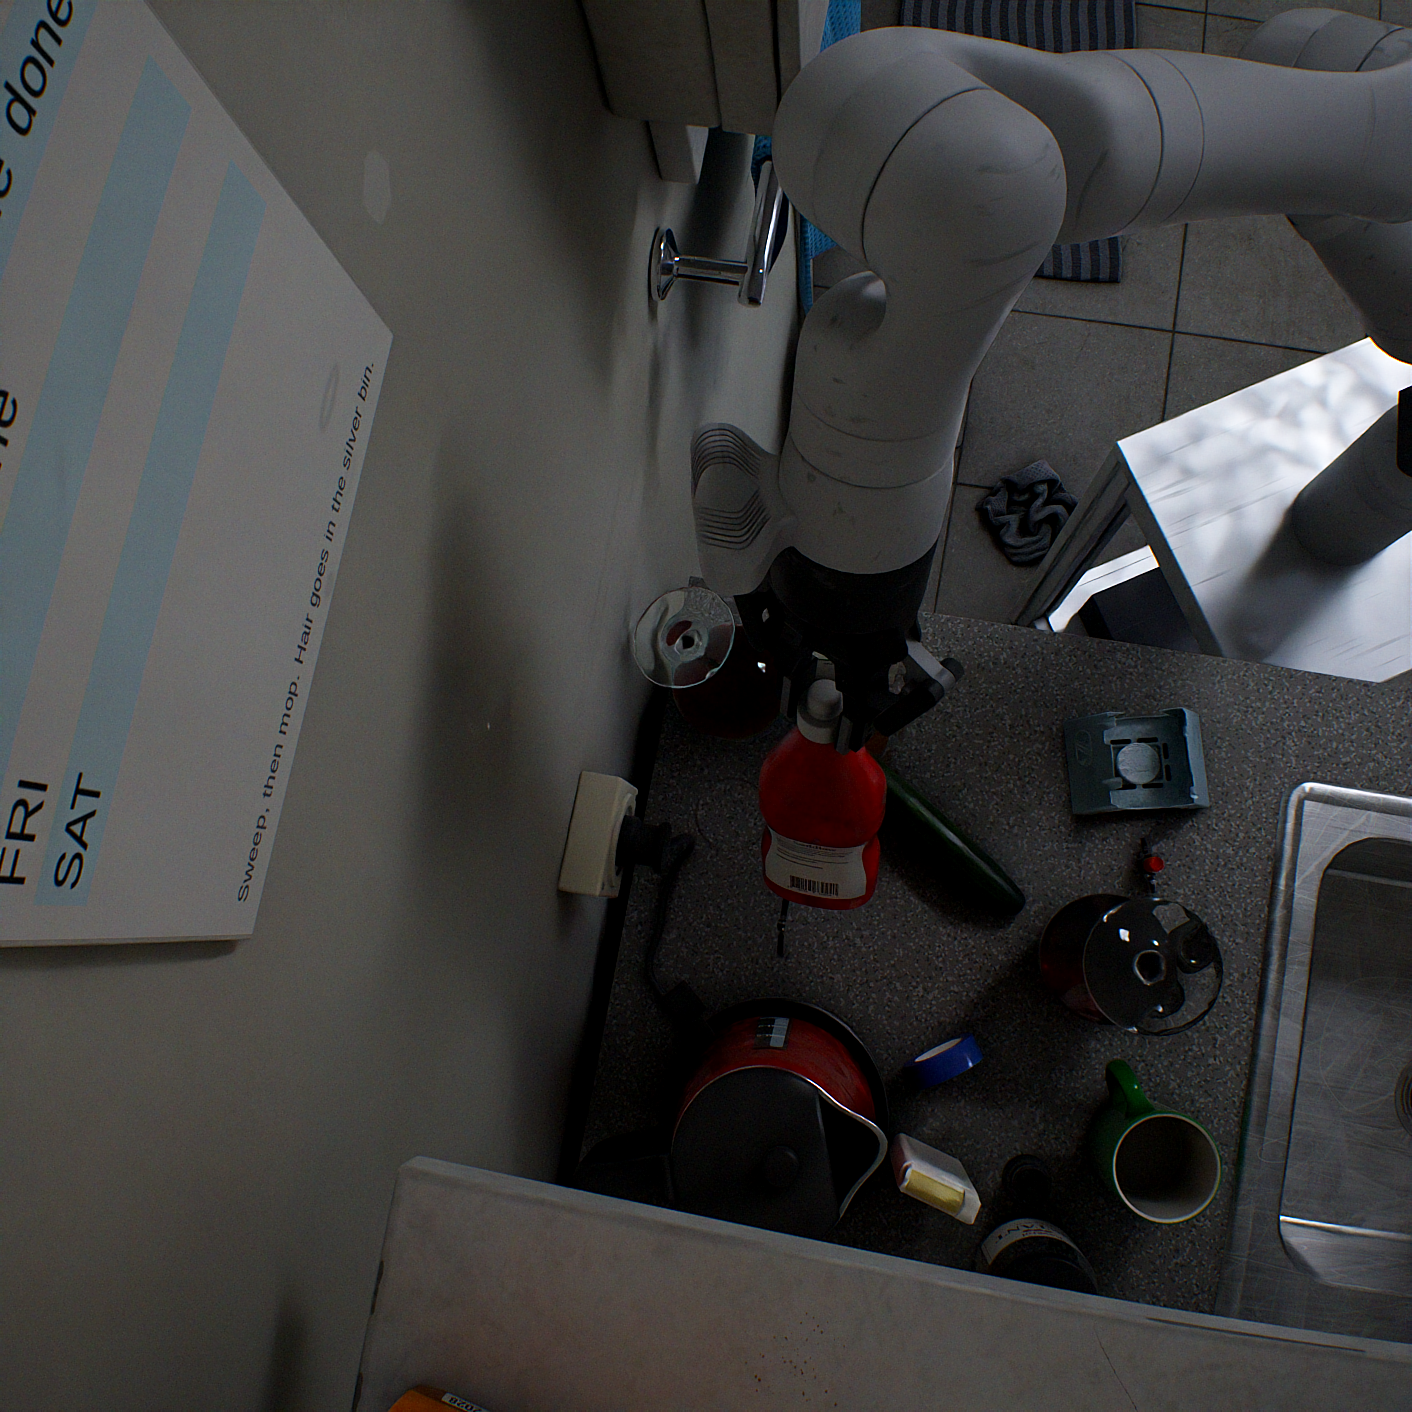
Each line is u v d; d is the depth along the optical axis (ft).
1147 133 1.492
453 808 2.020
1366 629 3.907
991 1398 1.384
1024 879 3.424
